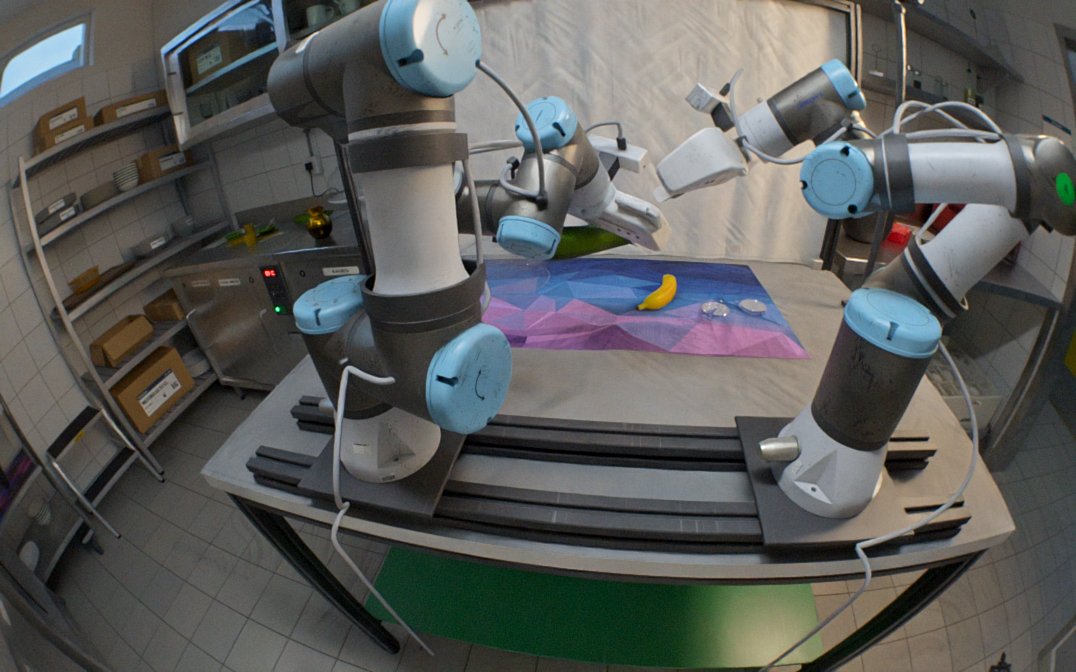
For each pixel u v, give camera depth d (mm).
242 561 1251
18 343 971
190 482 1581
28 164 679
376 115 210
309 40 213
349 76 203
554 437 478
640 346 690
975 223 225
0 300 817
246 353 1797
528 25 769
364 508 446
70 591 934
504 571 1005
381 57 188
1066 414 1086
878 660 755
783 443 354
